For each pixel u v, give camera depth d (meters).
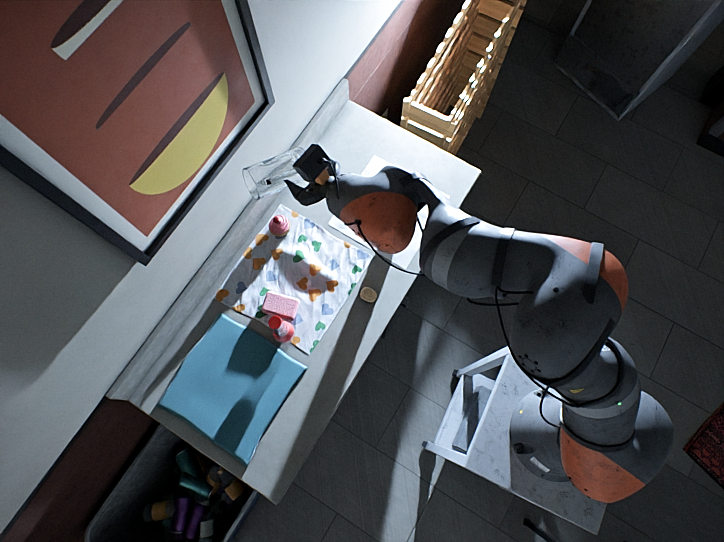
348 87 1.661
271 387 1.382
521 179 2.590
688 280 2.434
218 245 1.403
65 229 0.855
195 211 1.206
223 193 1.283
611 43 2.404
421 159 1.597
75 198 0.820
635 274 2.442
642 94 2.490
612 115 2.677
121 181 0.897
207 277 1.411
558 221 2.522
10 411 0.982
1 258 0.767
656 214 2.535
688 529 2.110
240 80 1.061
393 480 2.162
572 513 1.300
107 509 1.619
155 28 0.781
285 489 1.310
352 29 1.451
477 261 0.808
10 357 0.901
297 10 1.138
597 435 0.882
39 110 0.677
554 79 2.773
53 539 1.474
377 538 2.096
